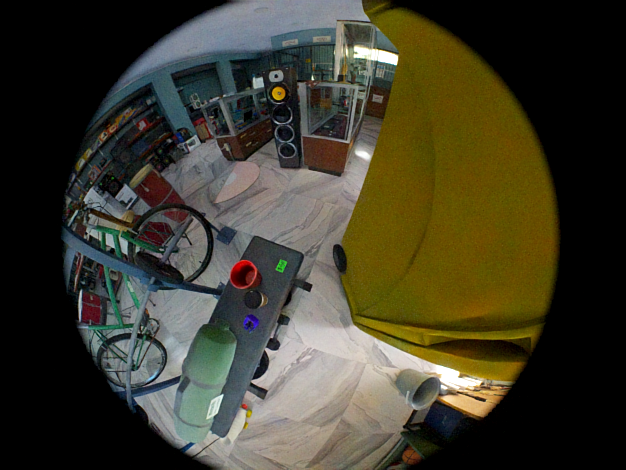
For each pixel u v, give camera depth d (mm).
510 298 50
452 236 147
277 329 713
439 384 329
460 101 60
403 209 268
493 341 66
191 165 1931
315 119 2707
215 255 1014
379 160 301
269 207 1246
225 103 948
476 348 86
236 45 1266
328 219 1160
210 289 714
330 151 1197
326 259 987
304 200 1275
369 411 437
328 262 976
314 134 1151
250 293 382
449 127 97
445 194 145
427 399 309
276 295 477
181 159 2231
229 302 459
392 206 305
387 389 511
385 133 242
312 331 752
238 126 1525
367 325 518
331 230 1106
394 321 328
